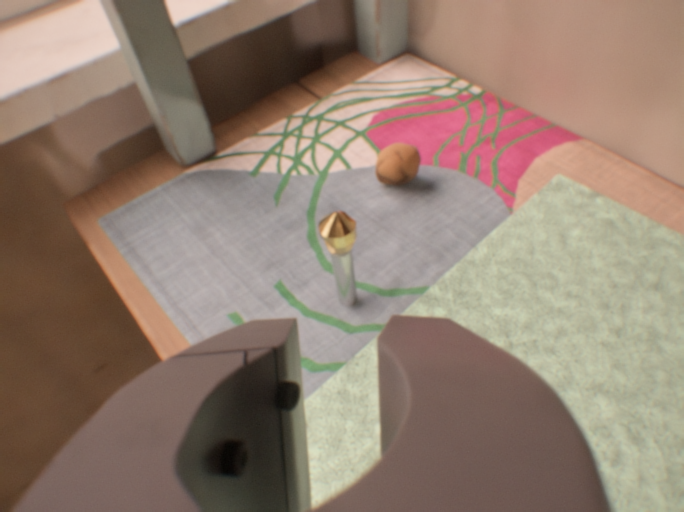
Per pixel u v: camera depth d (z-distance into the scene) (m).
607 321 0.302
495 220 0.365
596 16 0.357
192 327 0.331
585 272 0.325
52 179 0.532
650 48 0.340
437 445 0.067
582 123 0.412
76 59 0.388
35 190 0.528
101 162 0.555
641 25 0.337
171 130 0.407
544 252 0.338
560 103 0.418
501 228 0.354
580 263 0.330
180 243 0.379
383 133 0.439
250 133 0.459
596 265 0.328
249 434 0.097
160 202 0.410
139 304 0.348
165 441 0.070
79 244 0.595
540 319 0.306
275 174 0.419
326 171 0.415
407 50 0.523
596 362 0.286
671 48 0.330
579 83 0.395
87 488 0.062
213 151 0.444
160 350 0.324
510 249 0.342
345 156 0.425
